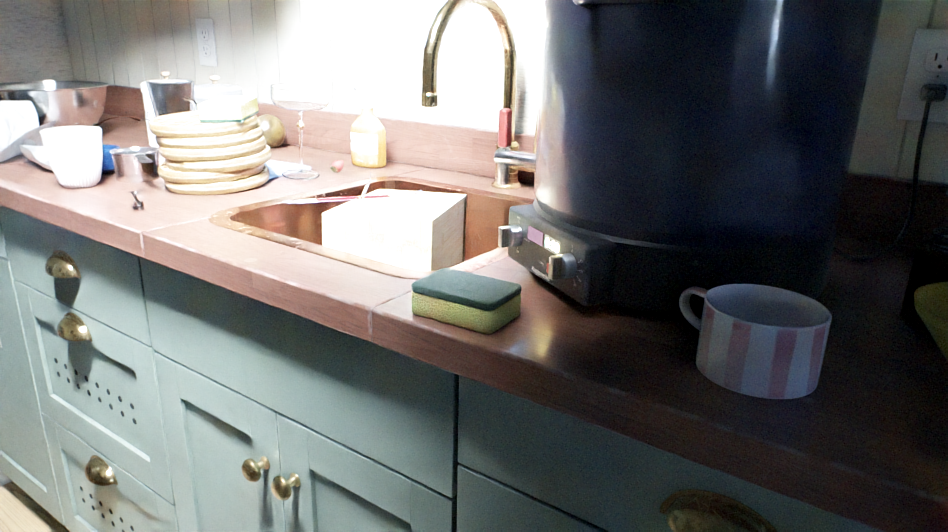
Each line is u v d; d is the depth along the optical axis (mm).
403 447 775
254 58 1653
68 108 1572
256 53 1643
